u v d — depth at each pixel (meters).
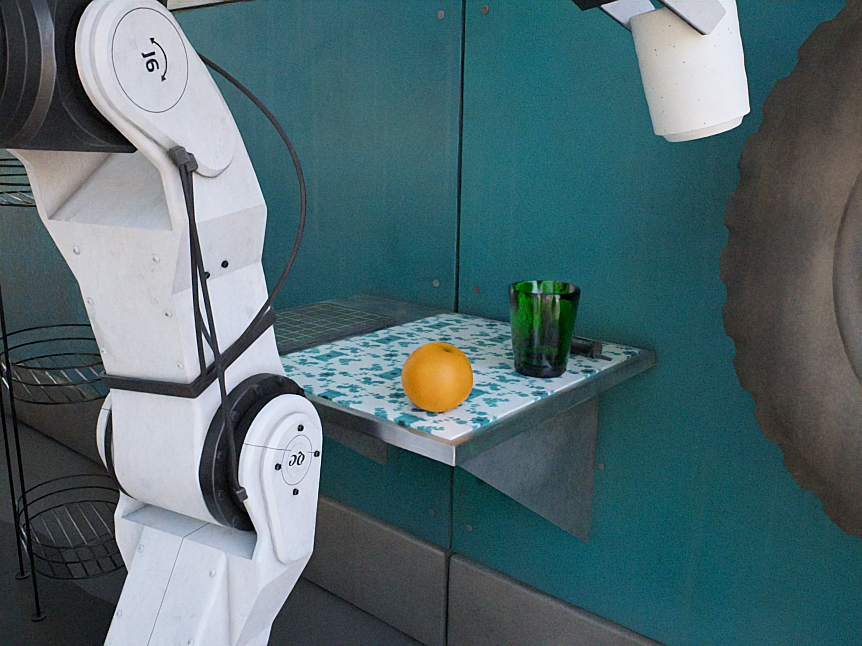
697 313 0.963
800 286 0.668
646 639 1.093
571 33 1.007
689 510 1.016
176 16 1.550
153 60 0.504
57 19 0.472
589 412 1.055
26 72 0.458
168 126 0.522
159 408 0.652
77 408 2.128
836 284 0.656
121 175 0.640
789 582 0.947
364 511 1.440
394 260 1.280
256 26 1.400
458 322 1.130
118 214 0.599
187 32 1.535
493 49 1.088
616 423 1.064
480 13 1.091
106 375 0.665
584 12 0.991
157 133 0.517
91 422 2.087
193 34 1.524
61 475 2.044
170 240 0.568
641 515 1.064
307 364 0.915
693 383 0.983
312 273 1.418
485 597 1.263
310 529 0.719
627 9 0.617
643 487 1.054
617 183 1.002
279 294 1.491
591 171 1.023
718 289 0.941
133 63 0.490
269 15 1.373
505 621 1.244
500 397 0.809
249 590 0.683
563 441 1.010
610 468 1.083
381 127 1.248
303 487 0.700
